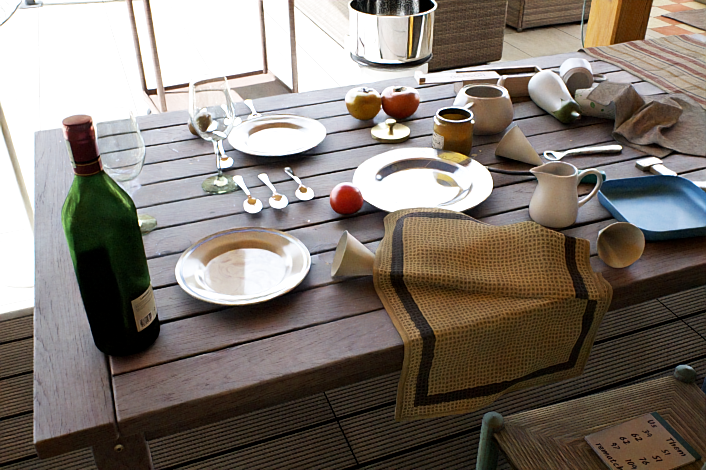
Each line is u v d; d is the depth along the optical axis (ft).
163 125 4.977
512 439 3.861
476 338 3.155
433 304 3.246
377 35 9.607
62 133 4.879
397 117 4.974
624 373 6.322
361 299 3.305
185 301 3.301
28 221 7.553
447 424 5.842
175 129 4.926
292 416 5.930
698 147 4.593
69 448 2.666
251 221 3.892
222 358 2.971
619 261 3.530
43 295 3.346
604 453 3.728
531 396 6.090
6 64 13.334
